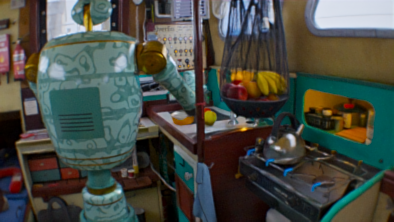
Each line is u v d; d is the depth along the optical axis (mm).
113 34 881
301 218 814
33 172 1520
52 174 1574
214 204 1179
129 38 946
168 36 1919
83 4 946
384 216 715
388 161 783
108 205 999
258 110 1151
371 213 756
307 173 944
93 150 882
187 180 1216
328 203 716
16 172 1659
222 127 1508
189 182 1276
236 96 1092
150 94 1909
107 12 981
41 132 1625
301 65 1228
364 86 876
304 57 1194
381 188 725
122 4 1752
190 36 1977
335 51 1011
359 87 899
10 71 1543
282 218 1135
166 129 1518
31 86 1000
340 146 1016
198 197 1140
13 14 1473
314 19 1083
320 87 1094
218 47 1925
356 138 980
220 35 1841
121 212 1041
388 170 721
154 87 1937
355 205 687
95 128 856
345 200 662
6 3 1431
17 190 1457
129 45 921
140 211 1680
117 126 897
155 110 1918
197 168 1091
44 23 1614
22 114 1629
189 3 1636
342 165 1139
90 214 1000
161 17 1863
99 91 834
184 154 1305
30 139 1471
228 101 1150
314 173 938
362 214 724
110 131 886
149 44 996
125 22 1785
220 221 1210
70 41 816
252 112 1102
